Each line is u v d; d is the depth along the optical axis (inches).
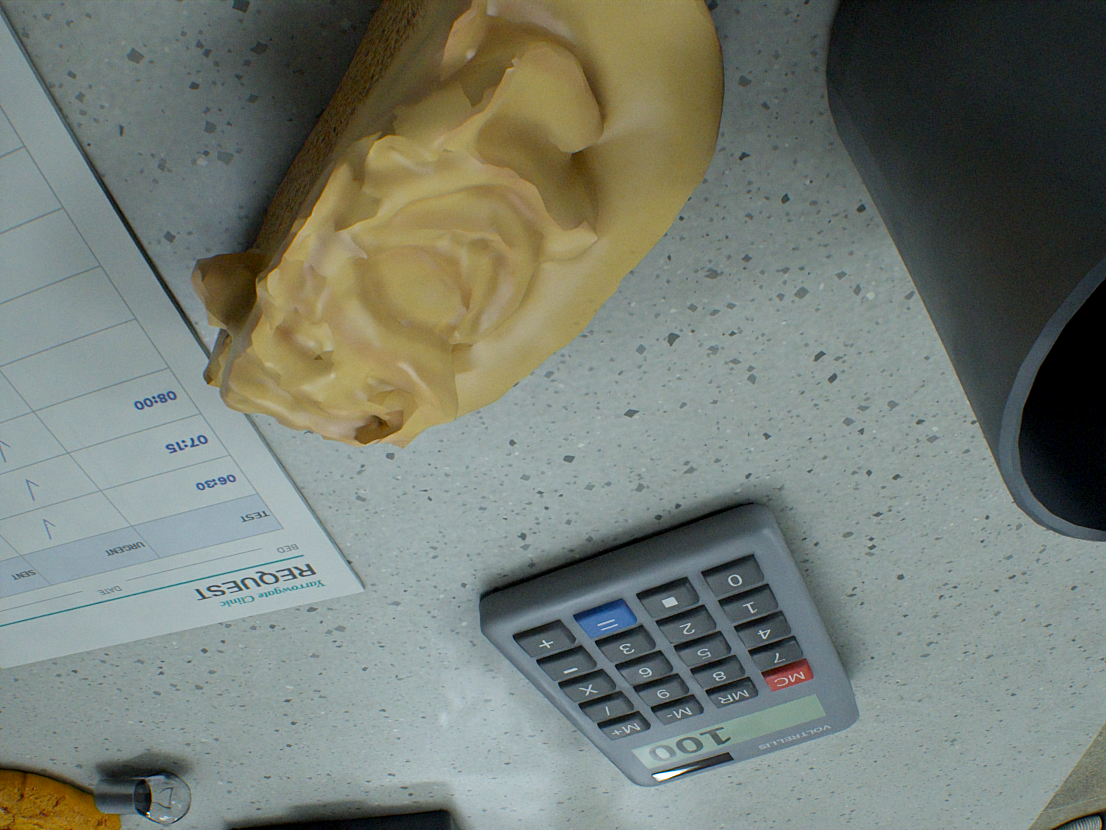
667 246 8.63
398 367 6.81
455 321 7.04
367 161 5.32
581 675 13.39
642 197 6.72
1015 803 22.86
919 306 9.54
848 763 18.82
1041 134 4.72
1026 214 4.73
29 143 6.70
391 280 6.36
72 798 15.60
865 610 14.16
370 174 5.36
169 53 6.45
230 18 6.34
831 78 7.13
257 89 6.84
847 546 12.77
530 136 5.83
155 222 7.61
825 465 11.38
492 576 12.29
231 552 11.14
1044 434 6.52
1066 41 4.79
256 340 6.05
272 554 11.27
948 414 10.92
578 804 18.61
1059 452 6.46
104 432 9.33
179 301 8.30
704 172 6.81
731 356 9.81
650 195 6.72
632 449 10.74
